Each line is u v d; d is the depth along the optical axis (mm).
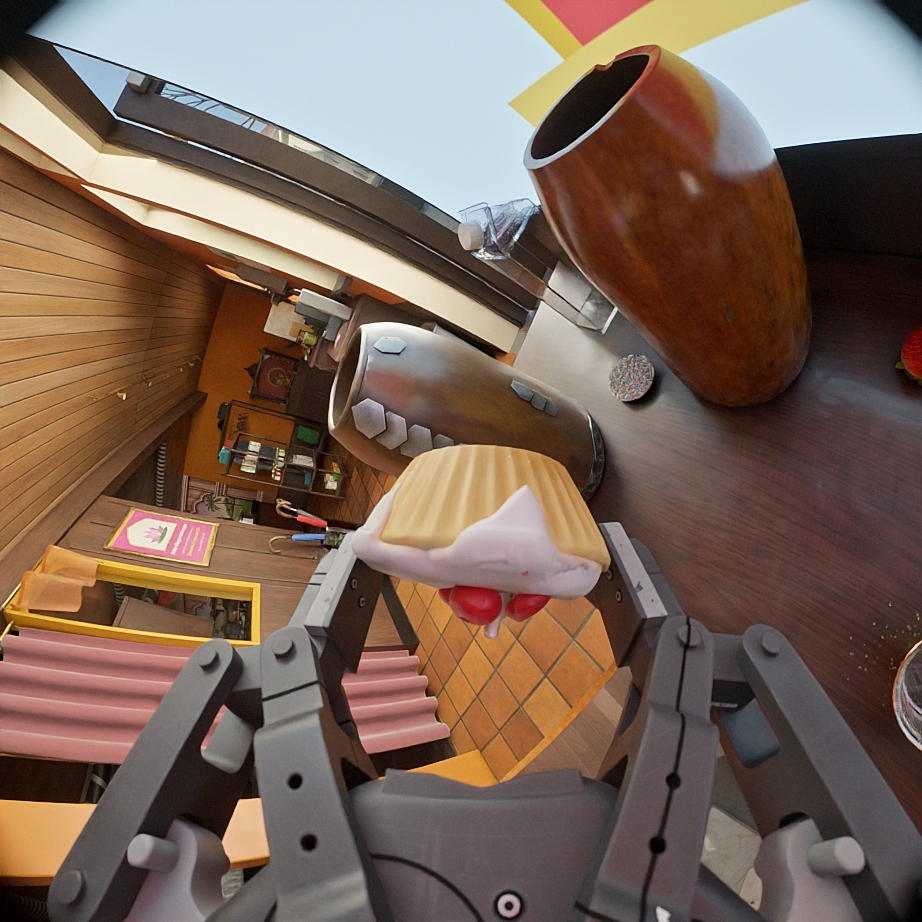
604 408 367
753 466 225
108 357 1433
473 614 70
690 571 254
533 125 177
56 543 996
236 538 1898
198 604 5302
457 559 56
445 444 235
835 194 127
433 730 1324
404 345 229
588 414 374
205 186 767
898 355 132
